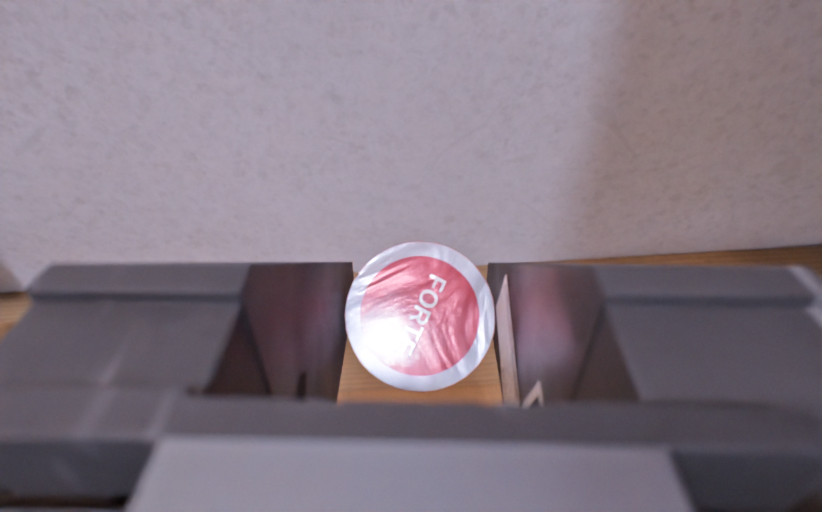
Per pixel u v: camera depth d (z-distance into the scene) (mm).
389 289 132
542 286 82
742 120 290
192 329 54
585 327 60
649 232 369
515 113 281
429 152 301
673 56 256
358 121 281
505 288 115
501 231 363
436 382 127
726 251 387
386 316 131
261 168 307
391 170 312
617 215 353
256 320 61
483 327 130
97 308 57
